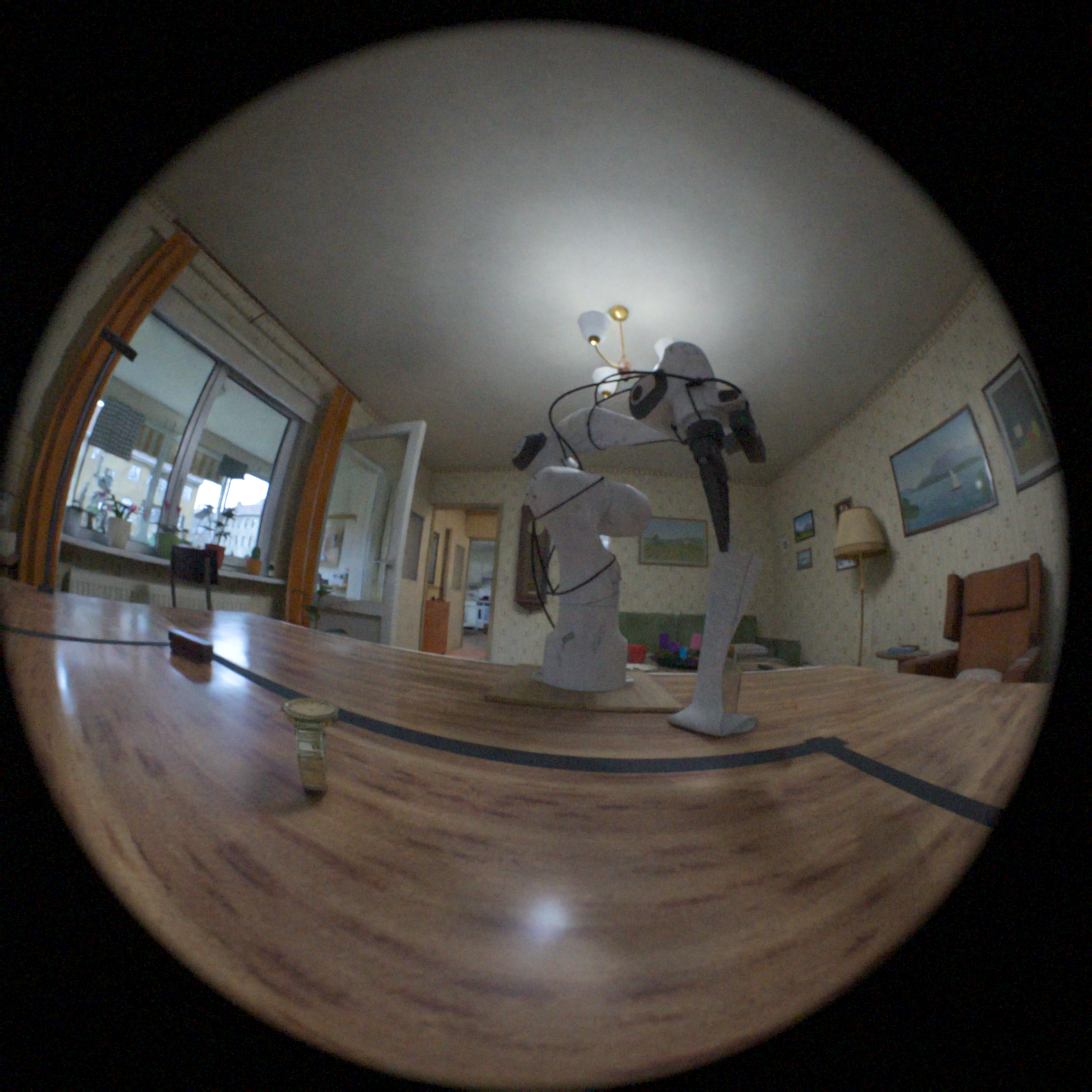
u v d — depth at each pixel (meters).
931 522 0.980
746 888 0.077
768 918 0.051
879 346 0.973
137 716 0.105
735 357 1.672
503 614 3.665
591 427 0.706
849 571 1.920
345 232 0.907
